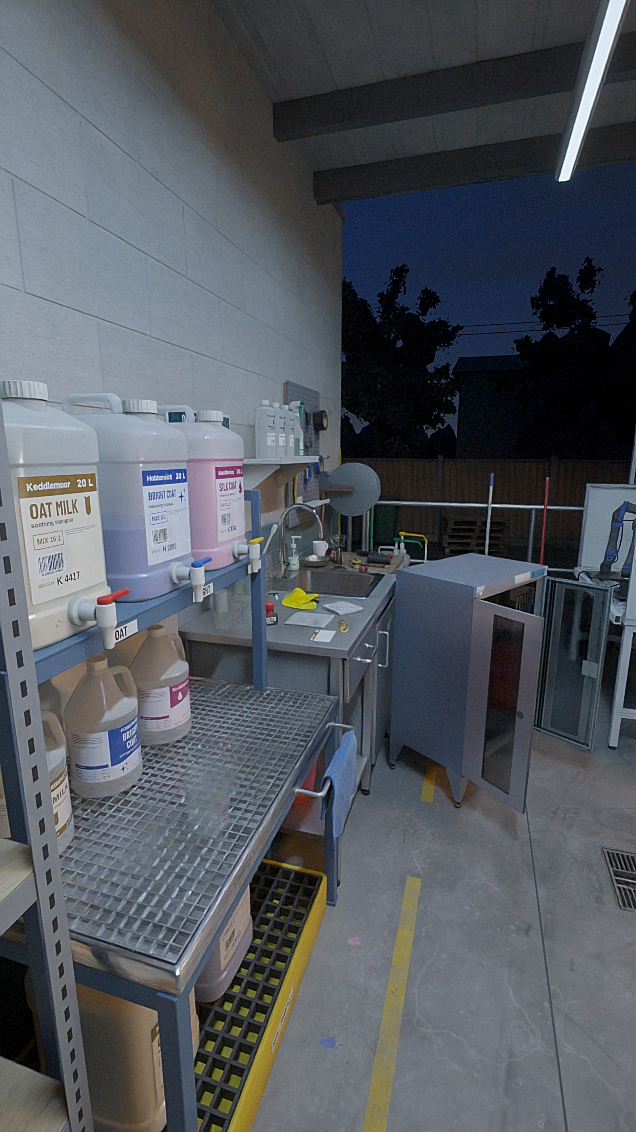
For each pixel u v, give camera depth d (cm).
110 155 132.6
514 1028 133.8
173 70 155.2
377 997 141.3
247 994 140.9
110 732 108.1
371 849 194.0
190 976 76.7
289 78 207.8
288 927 149.5
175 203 160.6
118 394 141.4
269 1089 120.8
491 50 192.9
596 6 149.1
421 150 256.9
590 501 348.3
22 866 65.6
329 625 178.3
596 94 178.6
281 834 201.4
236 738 133.7
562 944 156.7
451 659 206.9
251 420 223.4
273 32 185.0
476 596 194.2
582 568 350.1
